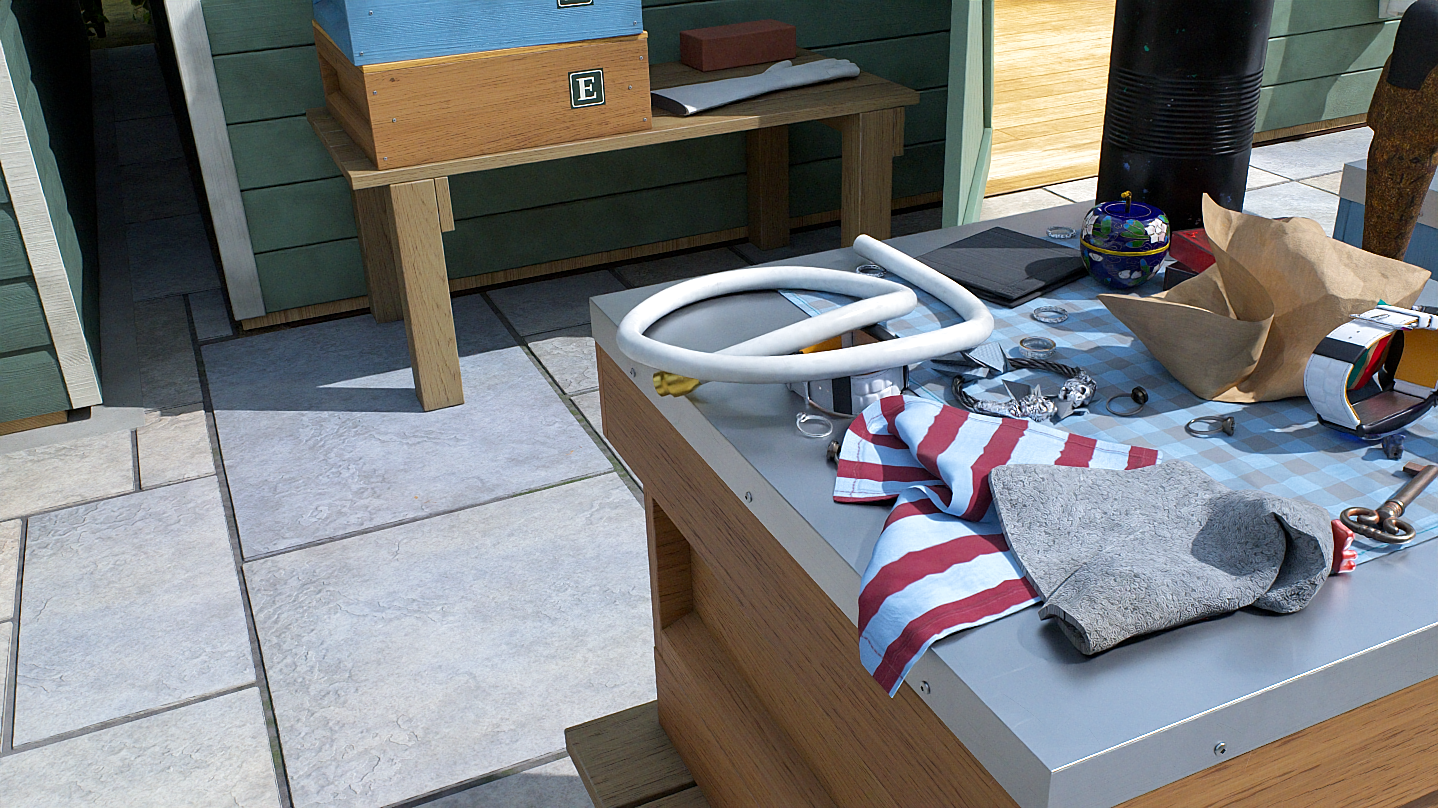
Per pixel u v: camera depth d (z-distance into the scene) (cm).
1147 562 52.8
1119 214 82.3
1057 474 58.7
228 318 258.0
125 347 245.8
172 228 309.5
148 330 253.5
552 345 240.4
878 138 232.6
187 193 334.9
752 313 82.8
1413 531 56.4
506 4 197.1
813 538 60.1
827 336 70.5
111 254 293.7
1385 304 67.5
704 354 68.8
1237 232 71.5
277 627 164.3
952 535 56.9
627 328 75.5
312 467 201.5
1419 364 66.2
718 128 218.9
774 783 80.5
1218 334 66.3
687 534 77.8
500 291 265.8
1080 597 51.6
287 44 232.6
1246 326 65.3
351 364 235.8
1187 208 86.6
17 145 196.6
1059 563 55.4
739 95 228.0
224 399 224.4
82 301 224.1
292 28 231.9
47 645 162.5
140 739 146.1
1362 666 50.9
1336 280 68.0
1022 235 91.3
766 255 279.7
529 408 217.5
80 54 416.2
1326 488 61.2
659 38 261.4
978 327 71.9
